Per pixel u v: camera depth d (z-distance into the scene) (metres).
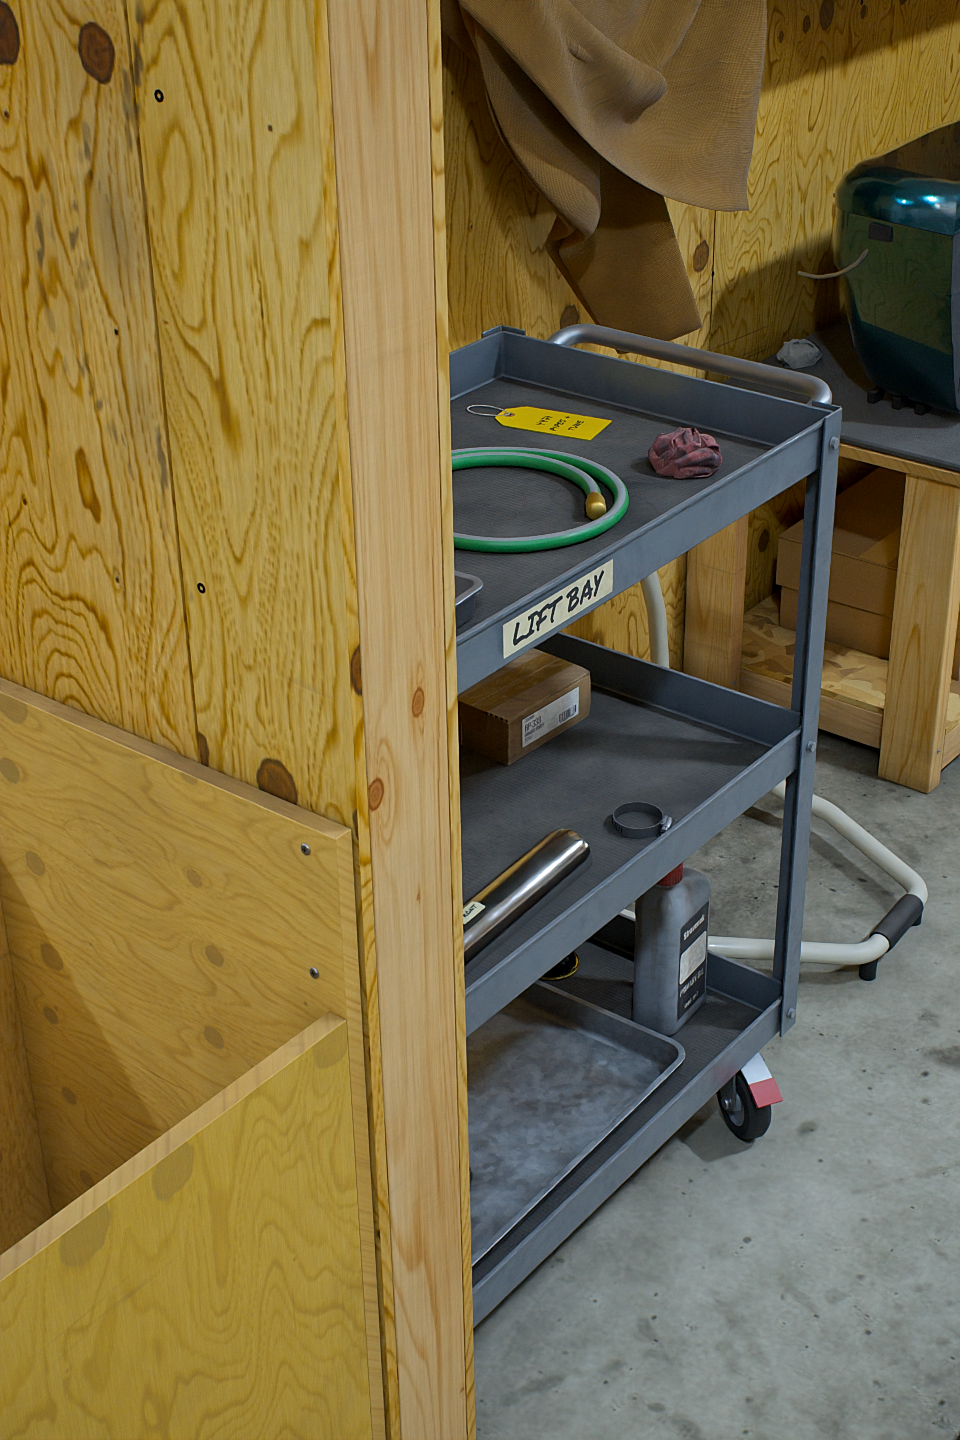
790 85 3.095
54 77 1.330
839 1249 2.325
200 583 1.448
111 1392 1.423
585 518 1.991
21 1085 1.857
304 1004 1.544
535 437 2.174
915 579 3.016
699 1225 2.362
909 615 3.048
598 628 3.127
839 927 2.864
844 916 2.886
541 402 2.263
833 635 3.381
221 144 1.260
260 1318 1.546
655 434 2.176
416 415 1.359
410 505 1.383
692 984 2.453
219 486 1.393
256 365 1.321
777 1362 2.182
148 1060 1.720
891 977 2.762
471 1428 1.878
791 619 3.421
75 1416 1.399
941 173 2.841
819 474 2.132
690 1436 2.099
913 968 2.779
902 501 3.466
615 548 1.818
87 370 1.431
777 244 3.208
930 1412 2.121
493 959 1.973
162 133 1.288
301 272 1.262
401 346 1.325
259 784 1.501
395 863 1.499
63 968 1.746
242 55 1.219
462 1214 1.742
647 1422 2.115
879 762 3.195
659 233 2.619
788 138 3.138
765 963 2.794
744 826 3.093
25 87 1.351
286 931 1.520
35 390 1.477
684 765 2.280
